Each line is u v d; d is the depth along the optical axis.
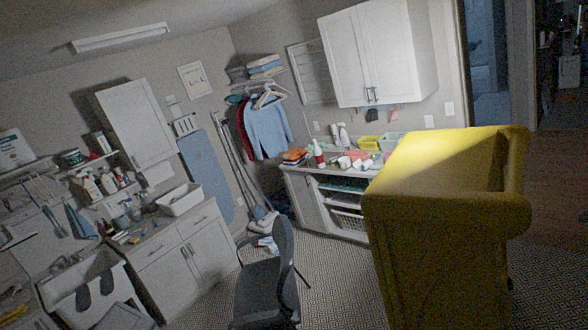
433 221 1.422
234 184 4.091
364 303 2.615
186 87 3.547
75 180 2.907
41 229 2.756
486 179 1.386
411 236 1.542
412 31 2.175
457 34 2.309
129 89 2.876
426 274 1.604
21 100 2.615
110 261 3.012
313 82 3.356
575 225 2.695
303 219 3.658
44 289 2.628
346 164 2.802
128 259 2.692
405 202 1.451
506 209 1.229
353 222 3.318
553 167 3.509
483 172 1.442
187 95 3.582
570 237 2.600
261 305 2.254
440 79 2.500
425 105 2.678
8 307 2.389
